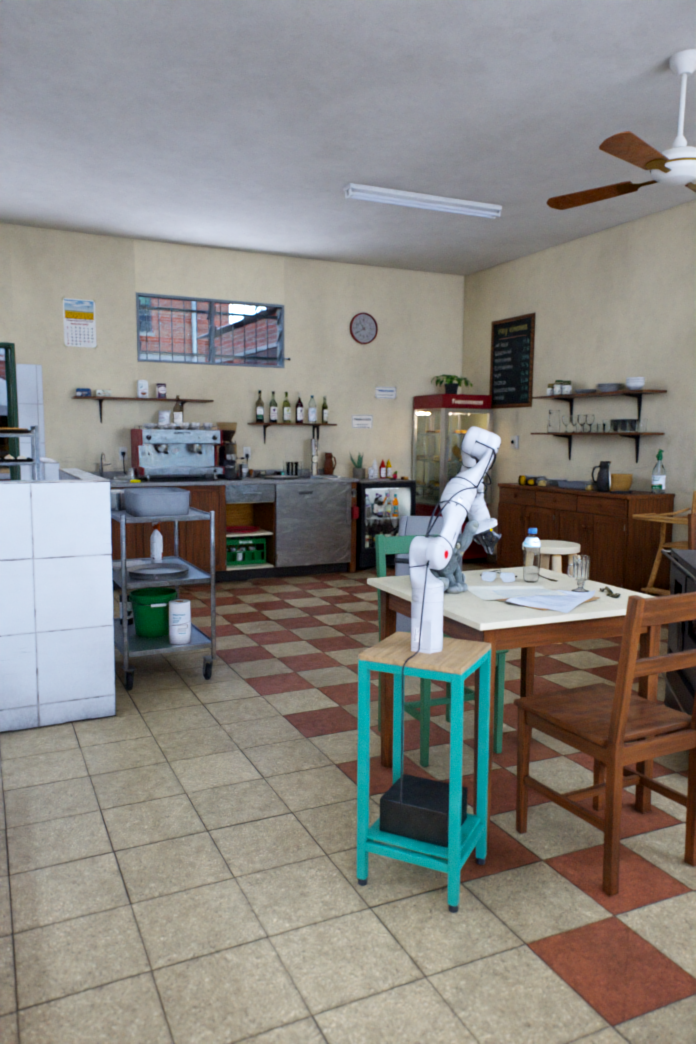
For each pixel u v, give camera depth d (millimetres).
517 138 4522
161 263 7014
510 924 2128
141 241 6924
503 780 2999
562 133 4452
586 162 4918
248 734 3435
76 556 3506
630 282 6267
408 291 8085
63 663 3530
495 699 3230
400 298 8054
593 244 6620
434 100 4018
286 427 7674
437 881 2324
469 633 2497
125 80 3832
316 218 6178
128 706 3782
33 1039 1733
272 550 7155
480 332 8123
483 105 4078
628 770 2633
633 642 2148
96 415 6913
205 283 7197
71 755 3211
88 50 3546
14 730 3470
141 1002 1837
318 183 5327
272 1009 1814
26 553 3416
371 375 8006
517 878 2346
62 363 6753
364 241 6895
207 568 6864
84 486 3488
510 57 3573
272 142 4597
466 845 2270
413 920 2140
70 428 6833
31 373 6653
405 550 3461
